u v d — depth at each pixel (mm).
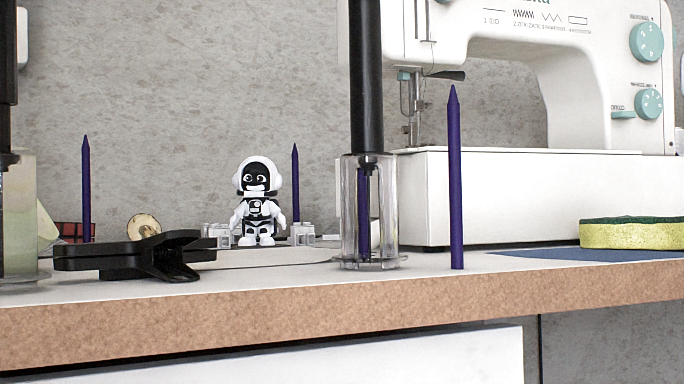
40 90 914
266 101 1046
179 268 456
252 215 775
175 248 458
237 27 1030
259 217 773
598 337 1311
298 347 425
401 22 724
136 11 969
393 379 442
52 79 921
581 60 848
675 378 1394
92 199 938
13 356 339
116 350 359
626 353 1340
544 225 703
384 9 718
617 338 1331
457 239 483
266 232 781
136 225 794
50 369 797
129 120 961
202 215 1000
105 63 950
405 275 450
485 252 650
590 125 864
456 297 448
